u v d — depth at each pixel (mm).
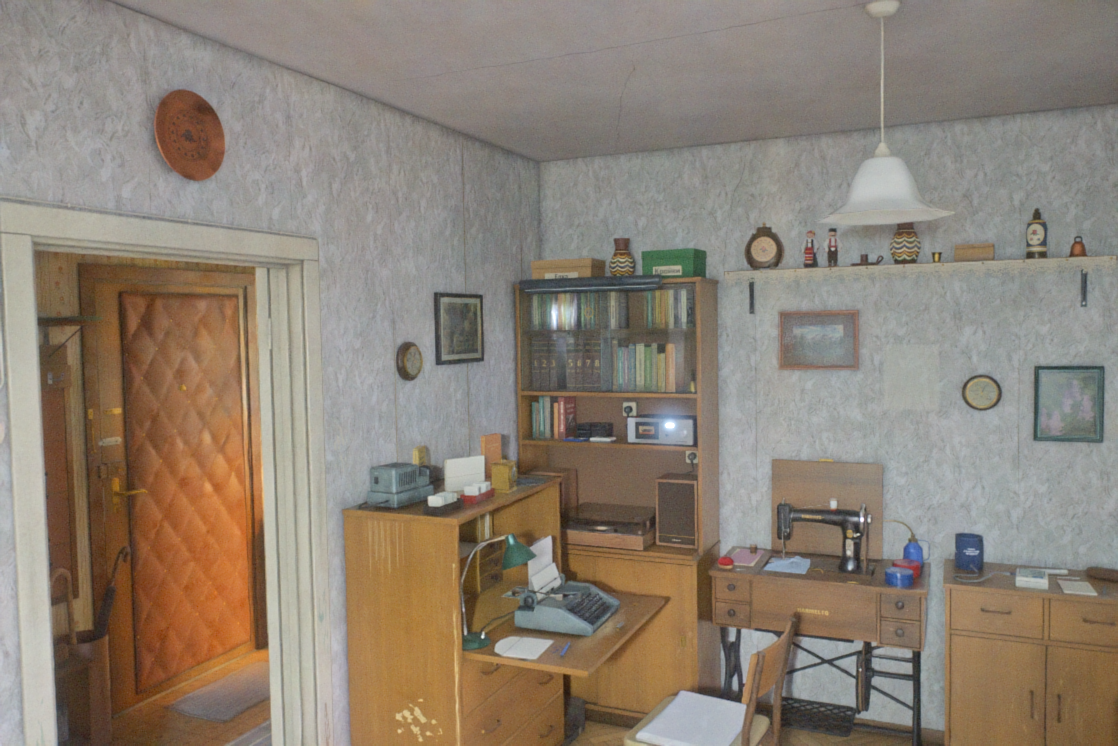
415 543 2876
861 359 3820
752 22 2395
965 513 3685
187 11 2242
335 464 2958
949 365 3680
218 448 4741
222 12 2255
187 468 4545
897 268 3600
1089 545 3507
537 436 4227
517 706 3208
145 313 4307
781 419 3973
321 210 2893
